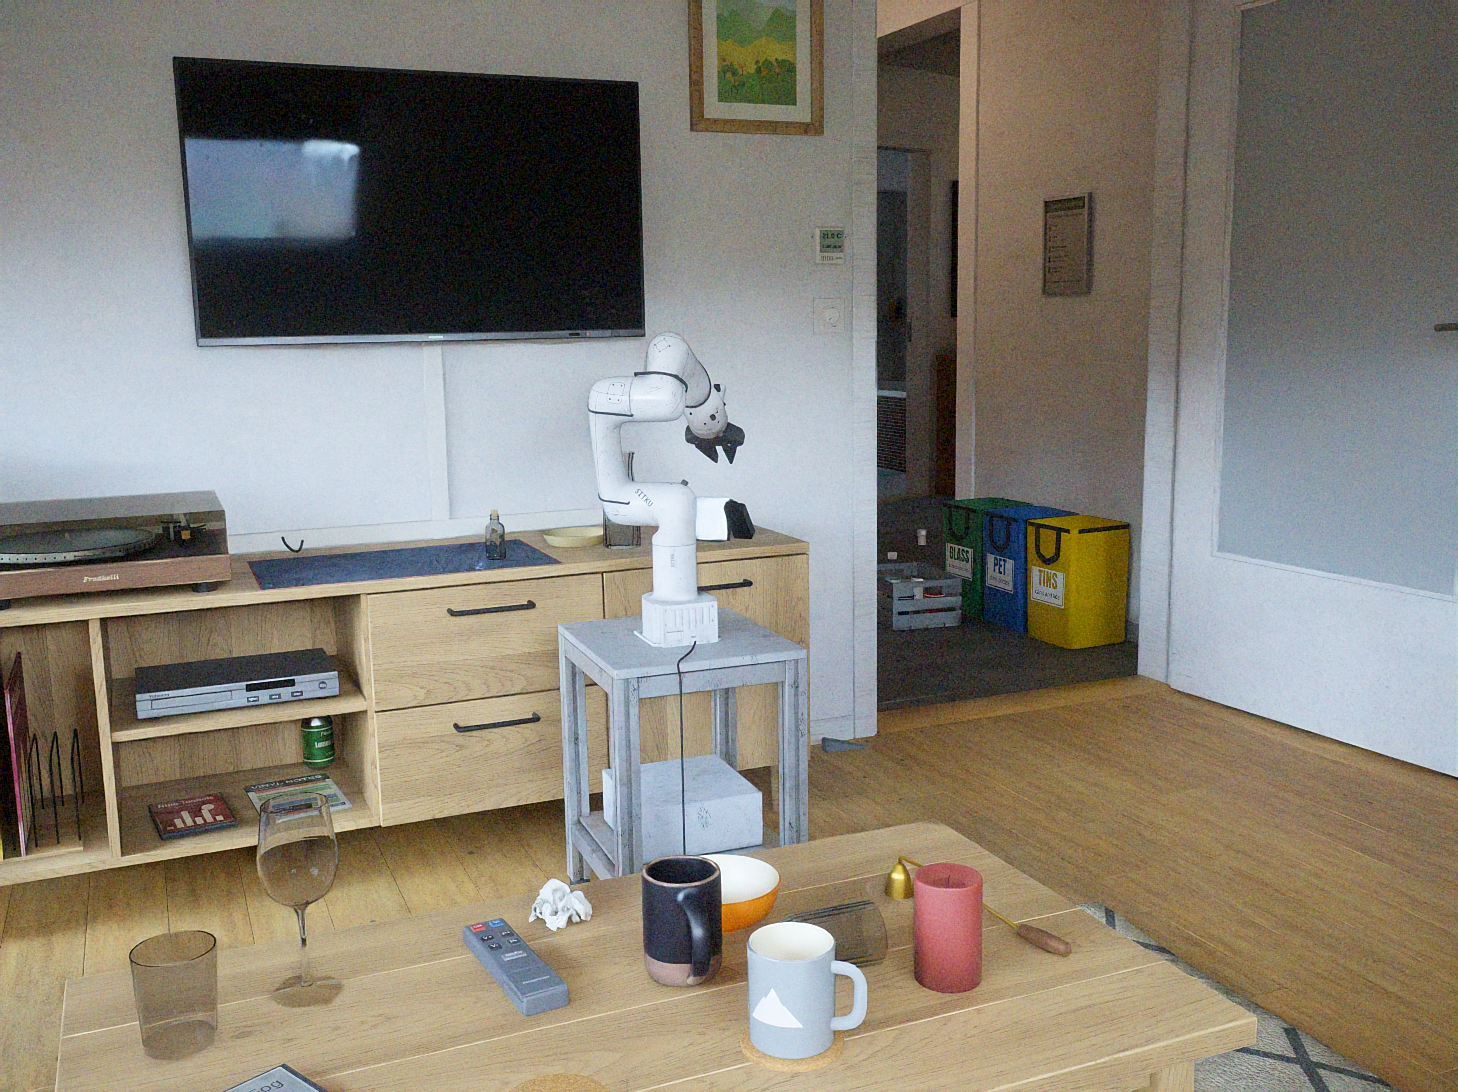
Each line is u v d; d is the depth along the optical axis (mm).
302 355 2964
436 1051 1288
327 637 3043
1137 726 3702
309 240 2877
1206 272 3766
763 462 3430
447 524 3123
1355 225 3363
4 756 2665
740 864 1599
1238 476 3753
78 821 2595
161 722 2562
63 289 2767
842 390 3488
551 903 1567
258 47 2844
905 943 1488
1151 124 4369
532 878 2773
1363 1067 2045
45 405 2785
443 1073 1250
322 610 3030
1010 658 4441
